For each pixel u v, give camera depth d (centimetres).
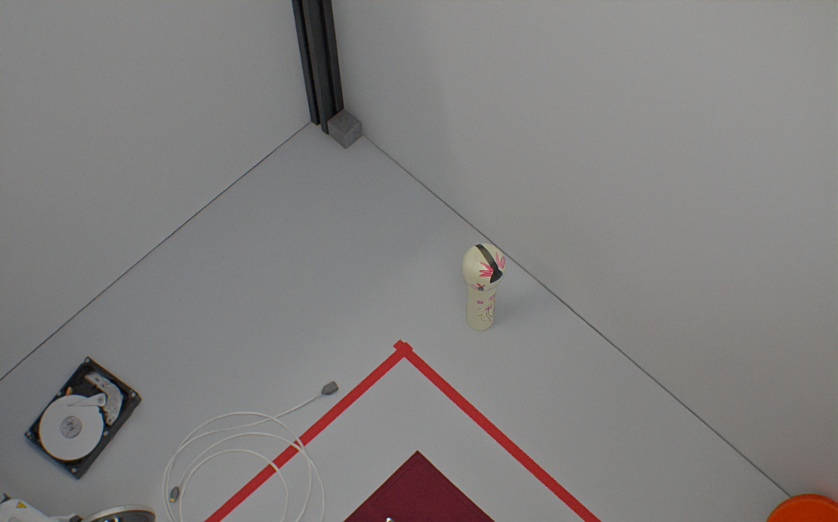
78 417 139.4
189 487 136.8
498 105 126.6
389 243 154.4
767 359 117.4
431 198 158.0
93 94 123.0
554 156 124.6
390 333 147.4
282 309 149.5
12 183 121.5
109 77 123.2
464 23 119.9
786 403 120.2
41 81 114.6
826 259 97.3
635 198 117.1
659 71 98.8
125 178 138.5
